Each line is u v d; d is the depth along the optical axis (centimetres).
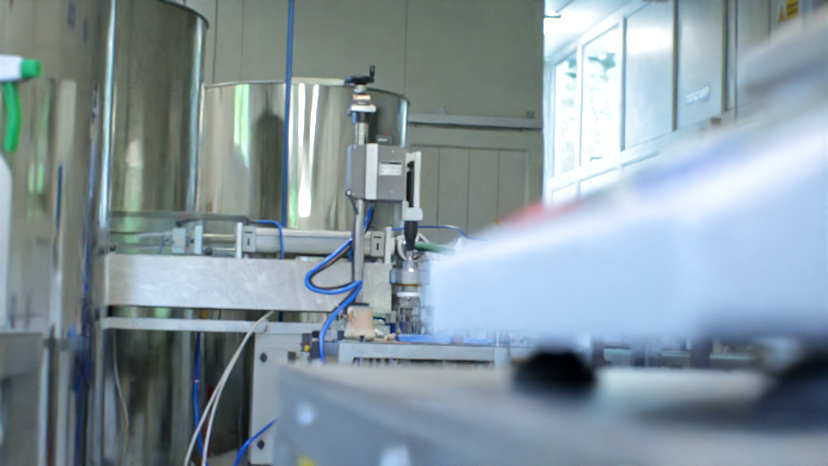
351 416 45.8
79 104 364.7
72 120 362.0
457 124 975.1
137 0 567.0
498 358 418.3
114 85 388.9
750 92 48.1
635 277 26.8
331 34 968.9
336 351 417.0
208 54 956.0
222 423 758.1
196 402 532.0
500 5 987.4
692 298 24.5
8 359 121.1
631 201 29.8
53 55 355.4
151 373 570.0
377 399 42.4
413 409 36.6
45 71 353.0
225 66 957.3
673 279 24.9
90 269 371.3
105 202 381.9
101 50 375.4
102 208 379.2
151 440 569.6
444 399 35.5
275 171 757.5
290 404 68.8
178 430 586.7
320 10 968.6
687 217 24.7
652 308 25.8
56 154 356.5
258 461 488.9
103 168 379.2
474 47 983.2
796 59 44.4
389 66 973.8
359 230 447.4
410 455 35.5
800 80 44.8
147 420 567.9
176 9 583.5
